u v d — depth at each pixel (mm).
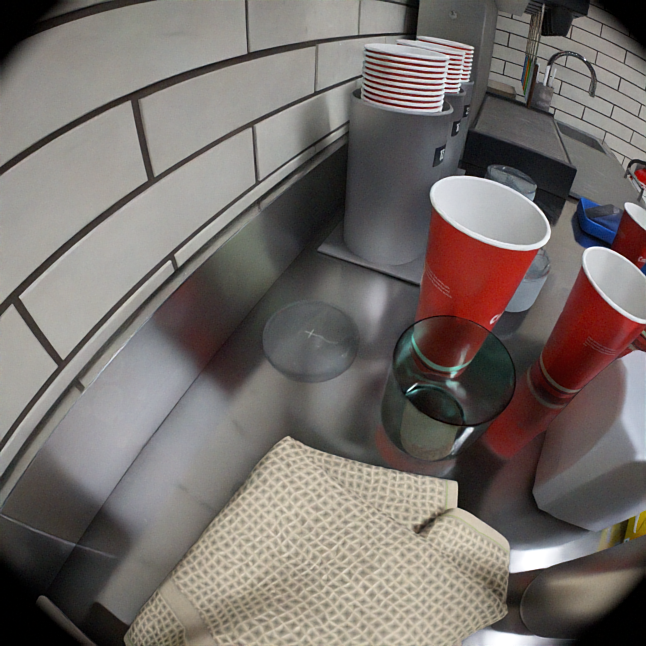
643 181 958
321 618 157
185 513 237
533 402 307
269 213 343
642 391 157
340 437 289
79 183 165
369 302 391
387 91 291
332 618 157
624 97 875
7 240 132
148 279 257
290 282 409
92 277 201
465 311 252
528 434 285
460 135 511
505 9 640
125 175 196
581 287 245
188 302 276
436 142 320
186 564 190
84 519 209
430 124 301
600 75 880
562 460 212
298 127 367
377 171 344
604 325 227
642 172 958
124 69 155
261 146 322
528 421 294
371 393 317
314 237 466
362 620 155
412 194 357
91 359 212
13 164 121
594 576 120
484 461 271
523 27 920
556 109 1094
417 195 359
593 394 211
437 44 380
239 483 259
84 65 129
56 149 141
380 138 317
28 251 148
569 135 1092
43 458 166
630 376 171
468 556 199
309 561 195
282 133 344
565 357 278
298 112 354
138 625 154
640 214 400
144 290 253
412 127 301
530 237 243
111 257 211
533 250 205
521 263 212
